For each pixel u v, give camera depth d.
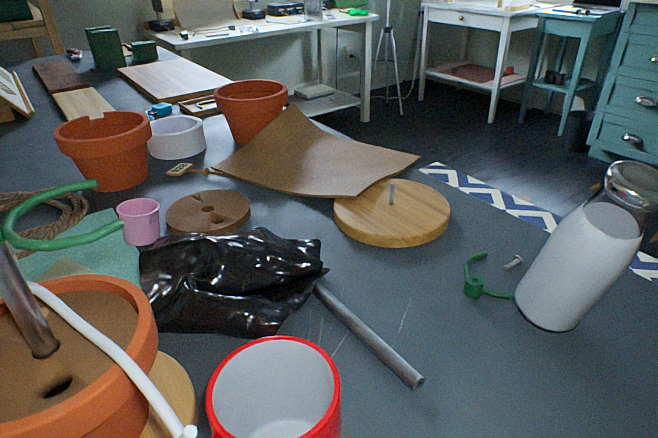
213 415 0.249
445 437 0.333
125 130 0.719
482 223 0.577
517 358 0.393
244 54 3.221
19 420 0.234
